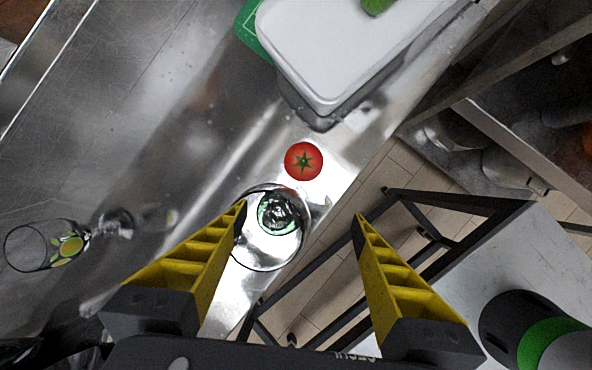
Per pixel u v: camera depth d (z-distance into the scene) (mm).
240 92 325
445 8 230
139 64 320
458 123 873
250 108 325
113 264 344
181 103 331
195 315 95
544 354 304
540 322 332
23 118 250
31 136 268
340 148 319
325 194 322
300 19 245
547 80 560
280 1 244
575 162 561
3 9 211
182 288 113
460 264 402
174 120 332
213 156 330
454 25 305
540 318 338
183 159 333
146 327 83
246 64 324
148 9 282
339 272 1204
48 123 274
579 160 560
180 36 329
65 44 237
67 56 246
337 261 1203
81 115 300
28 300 354
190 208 334
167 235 338
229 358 67
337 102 238
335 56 243
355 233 161
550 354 298
